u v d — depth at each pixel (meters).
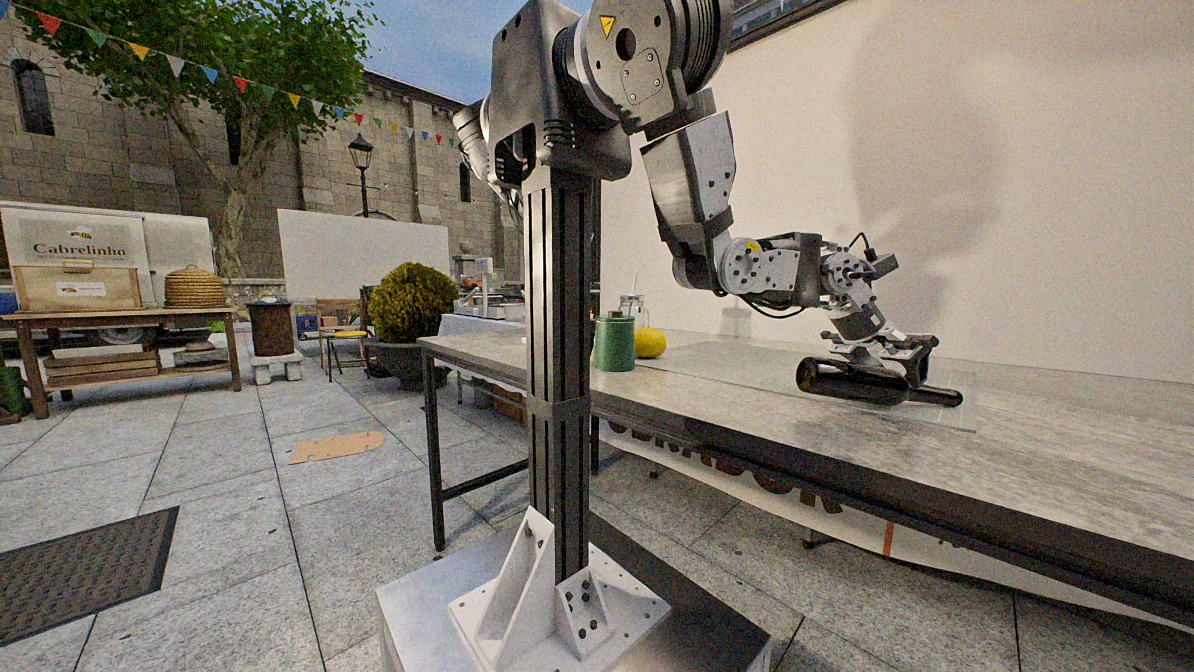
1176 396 0.608
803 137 1.104
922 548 1.098
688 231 0.368
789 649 0.982
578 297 0.466
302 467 1.946
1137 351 0.727
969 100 0.856
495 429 2.475
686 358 0.897
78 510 1.557
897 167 0.959
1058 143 0.771
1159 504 0.303
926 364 0.495
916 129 0.926
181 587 1.168
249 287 8.216
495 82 0.433
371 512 1.566
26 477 1.816
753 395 0.607
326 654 0.961
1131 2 0.691
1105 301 0.749
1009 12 0.799
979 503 0.311
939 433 0.452
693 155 0.335
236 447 2.176
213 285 3.193
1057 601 1.129
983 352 0.882
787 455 0.420
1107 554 0.266
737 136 1.242
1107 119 0.725
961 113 0.867
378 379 3.750
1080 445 0.418
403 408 2.881
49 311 2.578
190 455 2.070
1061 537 0.281
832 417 0.506
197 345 3.242
